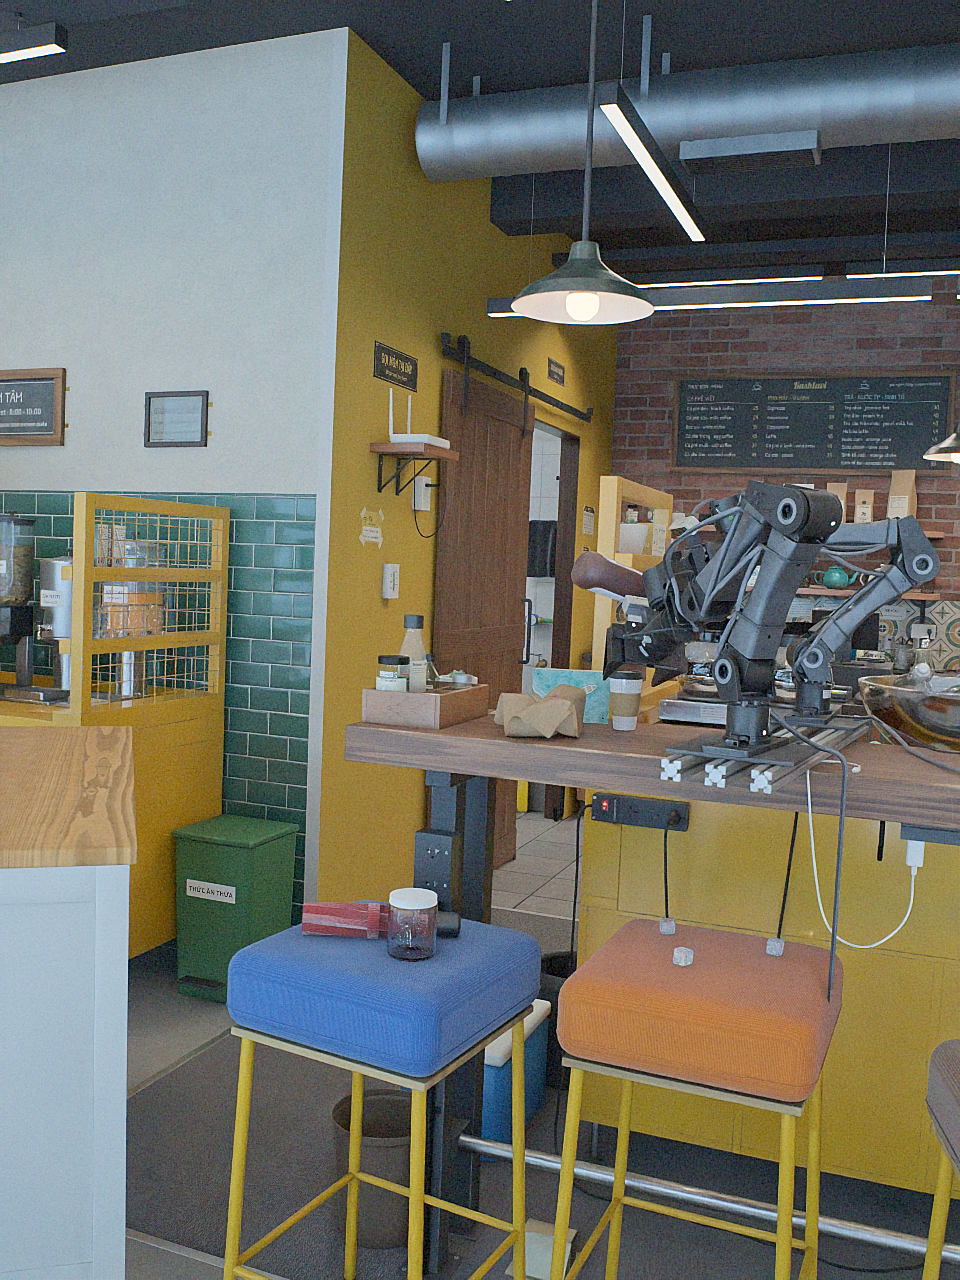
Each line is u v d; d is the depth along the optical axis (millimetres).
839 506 1598
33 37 2893
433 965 1683
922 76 3052
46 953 1681
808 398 6167
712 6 3244
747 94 3226
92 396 3880
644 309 2075
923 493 5978
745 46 3485
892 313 5998
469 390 4411
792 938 2334
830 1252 2235
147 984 3513
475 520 4566
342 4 3326
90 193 3853
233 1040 3133
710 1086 1597
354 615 3751
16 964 1670
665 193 3417
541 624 6794
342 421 3595
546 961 3060
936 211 4951
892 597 2082
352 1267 2072
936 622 5975
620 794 2454
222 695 3679
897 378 5994
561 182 4516
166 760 3423
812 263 5882
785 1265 1556
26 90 3941
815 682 2114
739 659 1694
